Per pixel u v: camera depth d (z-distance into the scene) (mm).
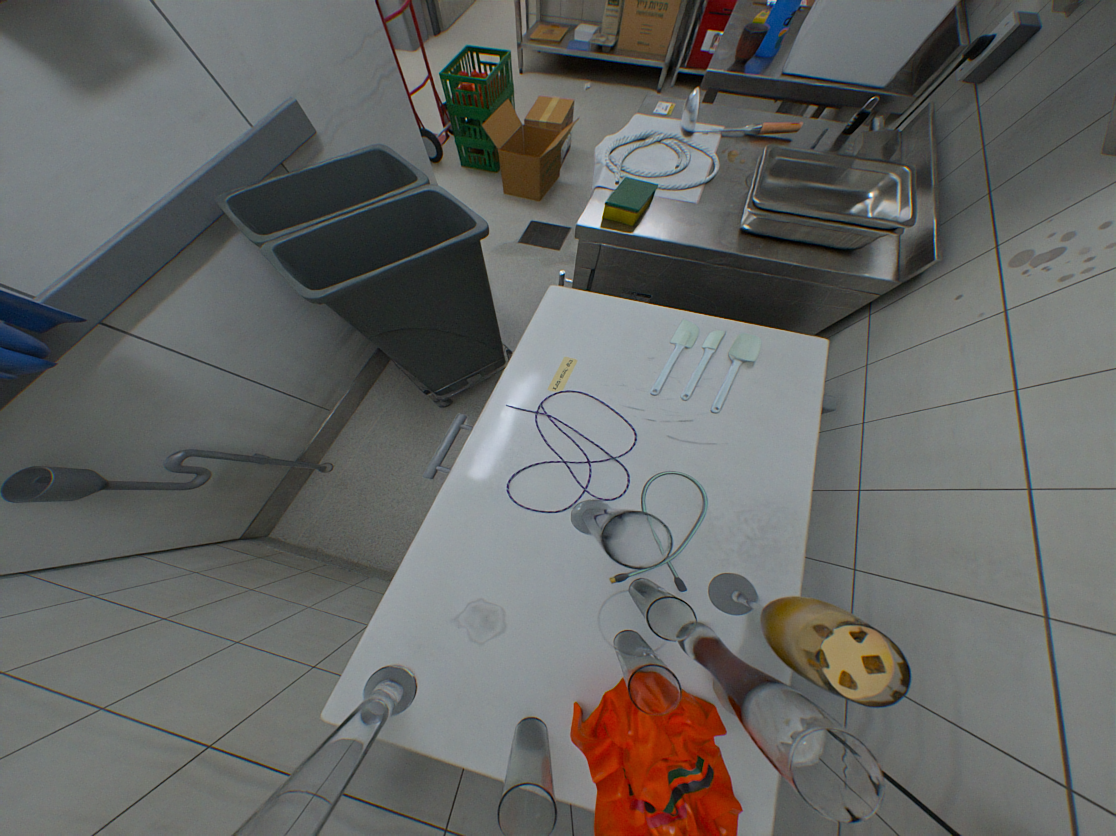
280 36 720
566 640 427
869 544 503
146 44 559
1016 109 558
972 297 503
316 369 1174
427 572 456
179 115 626
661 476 508
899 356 584
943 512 428
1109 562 294
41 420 614
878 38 763
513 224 1902
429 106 2338
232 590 816
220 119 682
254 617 728
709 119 786
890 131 688
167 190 650
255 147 743
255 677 560
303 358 1104
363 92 941
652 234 641
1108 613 284
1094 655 282
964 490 416
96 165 559
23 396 583
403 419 1442
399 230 778
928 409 499
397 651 421
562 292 642
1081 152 441
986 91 634
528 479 505
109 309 628
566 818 452
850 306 682
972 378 458
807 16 909
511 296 1701
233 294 832
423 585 450
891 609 441
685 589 438
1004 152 548
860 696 269
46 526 676
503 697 404
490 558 463
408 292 732
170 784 374
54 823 318
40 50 475
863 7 729
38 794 336
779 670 416
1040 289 424
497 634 429
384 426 1430
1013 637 330
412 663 417
